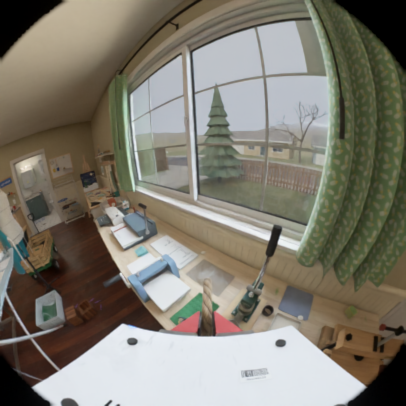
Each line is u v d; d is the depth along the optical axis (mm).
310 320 366
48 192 3313
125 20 329
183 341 55
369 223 217
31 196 2811
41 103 869
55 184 2497
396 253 144
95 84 1178
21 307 566
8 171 1298
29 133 1462
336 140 233
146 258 751
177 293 547
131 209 1535
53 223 2733
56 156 2329
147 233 980
